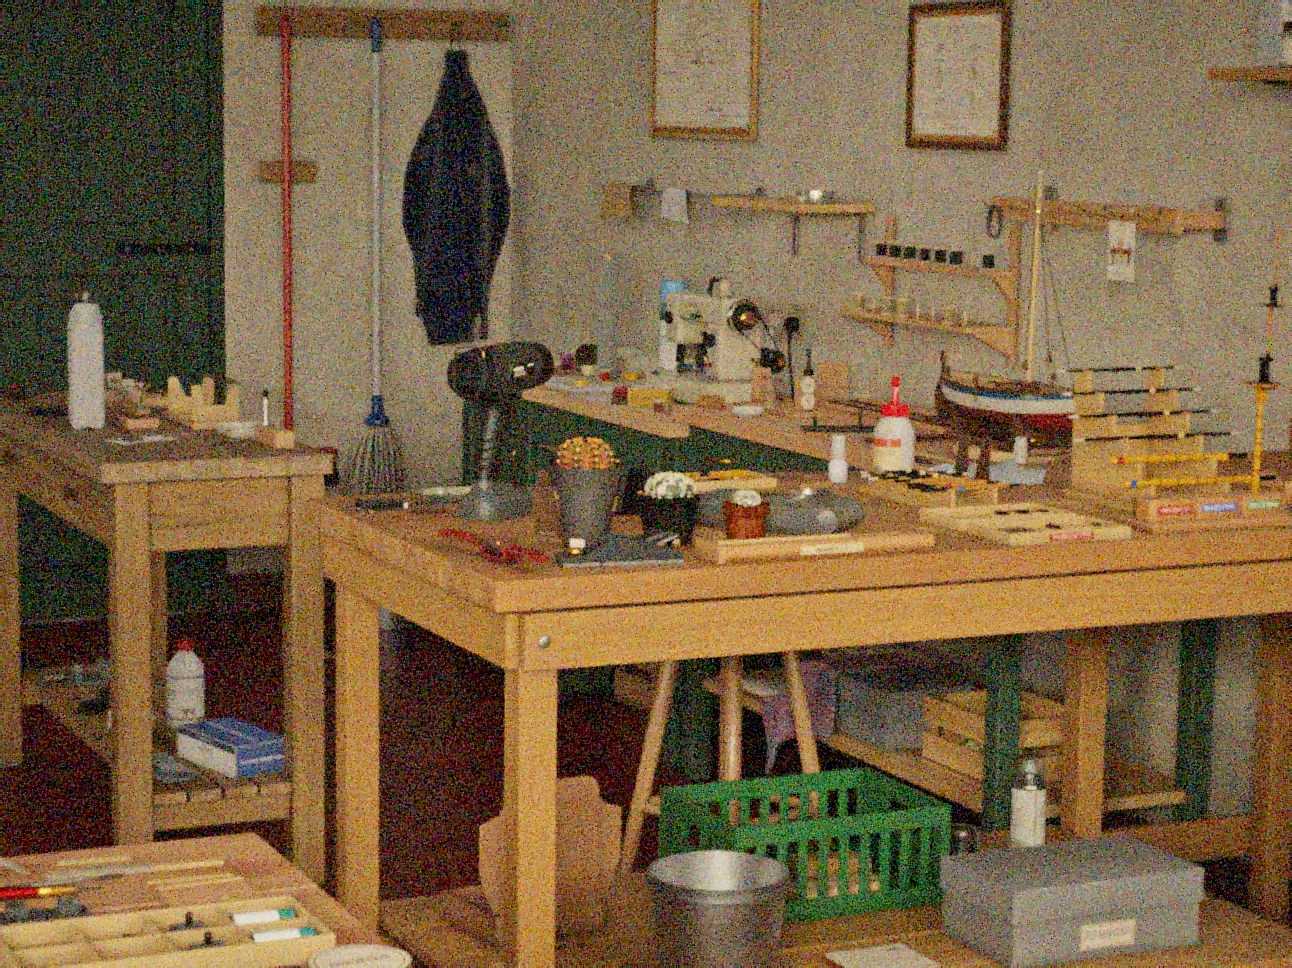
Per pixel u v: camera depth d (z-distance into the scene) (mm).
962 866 3921
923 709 5230
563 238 7579
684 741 5903
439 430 7905
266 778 5029
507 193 7895
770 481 4141
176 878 2309
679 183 6890
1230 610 3764
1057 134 5336
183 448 4988
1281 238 4724
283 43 7500
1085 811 4536
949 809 4114
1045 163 5379
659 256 7017
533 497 3854
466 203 7753
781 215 6398
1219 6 4852
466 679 6875
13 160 7321
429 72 7750
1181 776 4950
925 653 5887
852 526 3774
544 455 6601
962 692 5132
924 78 5766
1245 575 3767
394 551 3627
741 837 3971
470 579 3376
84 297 5220
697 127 6764
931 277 5793
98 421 5254
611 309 6527
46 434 5166
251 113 7552
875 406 5723
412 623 7533
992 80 5525
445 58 7765
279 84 7574
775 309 6447
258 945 2074
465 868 5182
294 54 7581
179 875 2323
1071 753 4537
